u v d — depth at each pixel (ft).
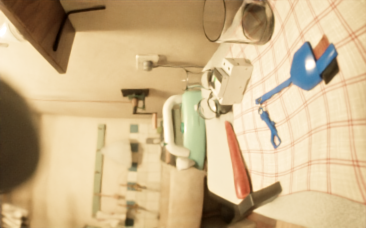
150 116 4.925
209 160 1.197
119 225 3.922
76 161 5.062
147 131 5.120
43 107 4.814
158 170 4.523
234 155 0.729
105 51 1.765
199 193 2.666
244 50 0.747
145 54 1.768
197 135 1.441
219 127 1.087
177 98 1.704
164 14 1.193
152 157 4.733
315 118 0.218
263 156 0.523
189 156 1.446
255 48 0.638
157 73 2.180
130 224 3.872
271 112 0.516
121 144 4.709
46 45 0.966
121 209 4.169
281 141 0.411
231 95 0.785
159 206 4.032
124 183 4.538
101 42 1.613
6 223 2.451
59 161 5.134
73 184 4.724
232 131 0.845
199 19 1.183
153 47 1.633
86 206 4.340
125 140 4.838
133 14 1.228
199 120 1.470
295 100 0.354
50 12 0.981
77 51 1.788
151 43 1.572
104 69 2.172
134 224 3.854
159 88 2.692
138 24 1.334
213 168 1.091
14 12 0.647
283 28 0.398
